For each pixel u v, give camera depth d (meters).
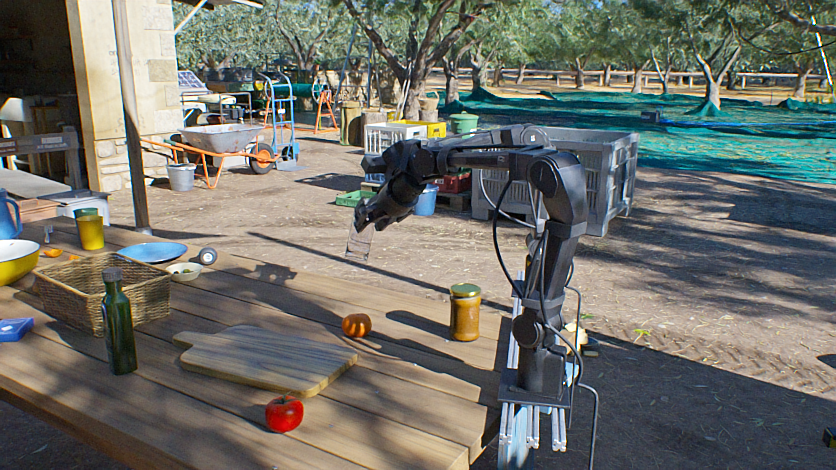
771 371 2.946
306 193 6.712
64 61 7.747
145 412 1.134
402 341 1.434
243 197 6.479
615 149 5.082
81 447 2.304
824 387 2.806
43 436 2.367
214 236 5.052
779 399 2.699
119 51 4.326
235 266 1.935
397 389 1.225
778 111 19.296
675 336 3.313
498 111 18.057
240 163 8.427
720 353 3.124
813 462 2.274
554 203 1.043
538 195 1.614
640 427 2.477
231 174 7.749
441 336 1.463
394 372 1.291
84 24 6.084
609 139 5.899
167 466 1.024
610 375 2.889
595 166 5.090
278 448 1.034
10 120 7.711
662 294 3.910
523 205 5.446
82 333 1.453
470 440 1.063
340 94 17.830
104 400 1.171
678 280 4.168
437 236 5.139
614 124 14.697
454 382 1.255
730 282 4.147
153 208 5.957
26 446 2.305
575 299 3.809
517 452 1.969
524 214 5.903
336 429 1.090
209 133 6.707
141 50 6.635
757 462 2.271
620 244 4.979
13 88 8.469
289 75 16.539
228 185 7.075
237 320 1.537
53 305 1.523
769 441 2.394
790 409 2.622
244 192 6.717
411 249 4.762
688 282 4.134
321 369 1.262
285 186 7.064
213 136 6.762
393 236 5.117
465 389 1.228
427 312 1.602
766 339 3.291
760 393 2.747
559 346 1.161
